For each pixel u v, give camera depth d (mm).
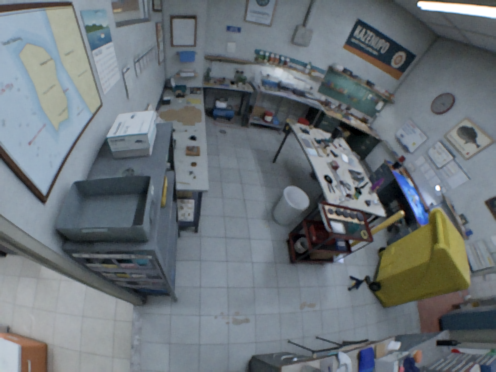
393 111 1730
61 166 492
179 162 1502
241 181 2465
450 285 843
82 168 646
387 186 2082
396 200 2269
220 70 2252
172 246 1341
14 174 316
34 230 428
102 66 537
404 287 1441
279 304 1903
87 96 513
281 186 2473
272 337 1783
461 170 909
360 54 1250
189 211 2074
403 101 1440
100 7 320
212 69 2245
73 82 400
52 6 164
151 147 718
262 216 2272
